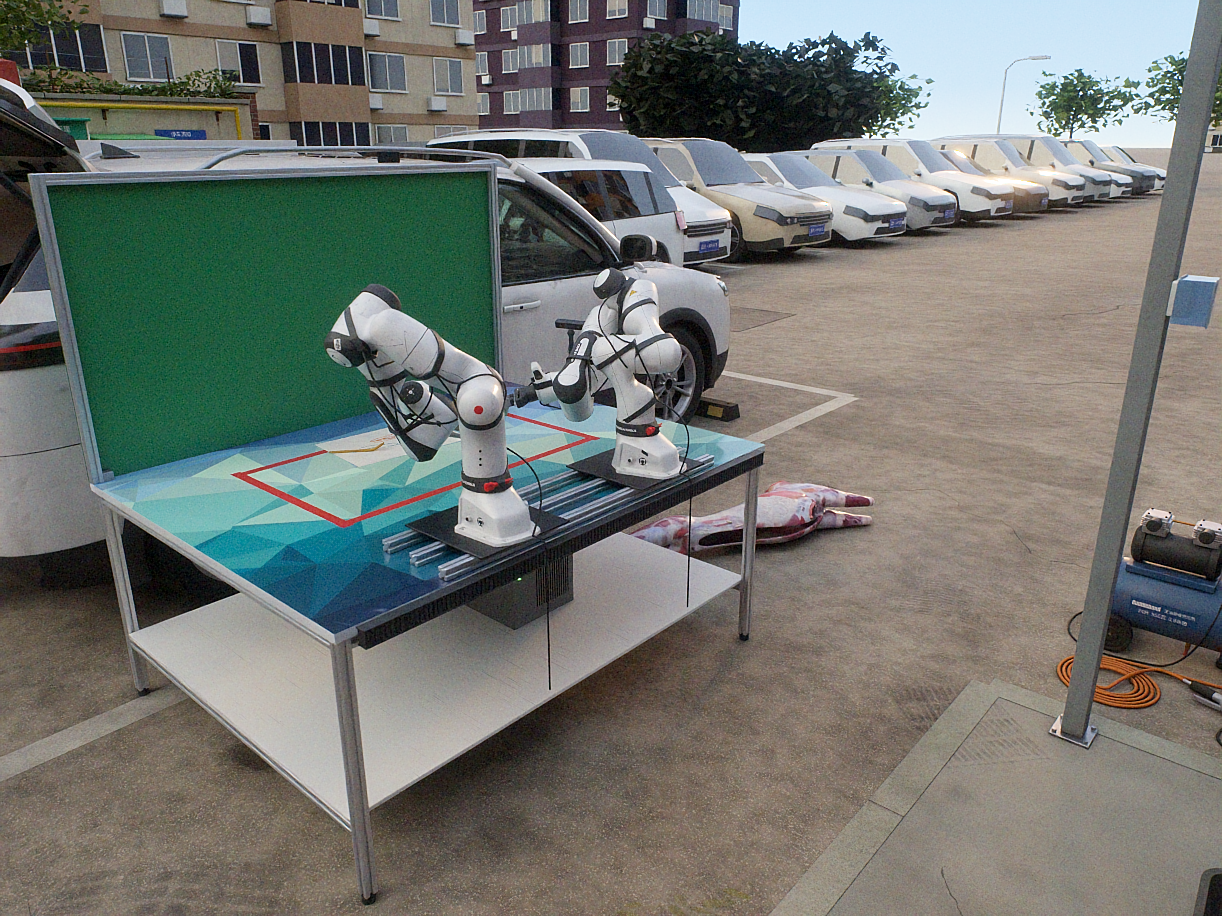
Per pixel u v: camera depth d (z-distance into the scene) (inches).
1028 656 121.22
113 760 101.34
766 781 97.69
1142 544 119.26
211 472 107.54
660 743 103.92
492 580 82.70
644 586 121.22
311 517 94.53
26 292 109.89
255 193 111.64
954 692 113.35
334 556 85.59
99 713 109.71
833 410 232.33
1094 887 83.69
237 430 116.55
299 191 115.87
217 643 107.73
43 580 115.28
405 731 91.52
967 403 238.15
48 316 109.09
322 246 119.94
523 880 84.69
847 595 137.65
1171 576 117.59
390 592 78.71
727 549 153.31
